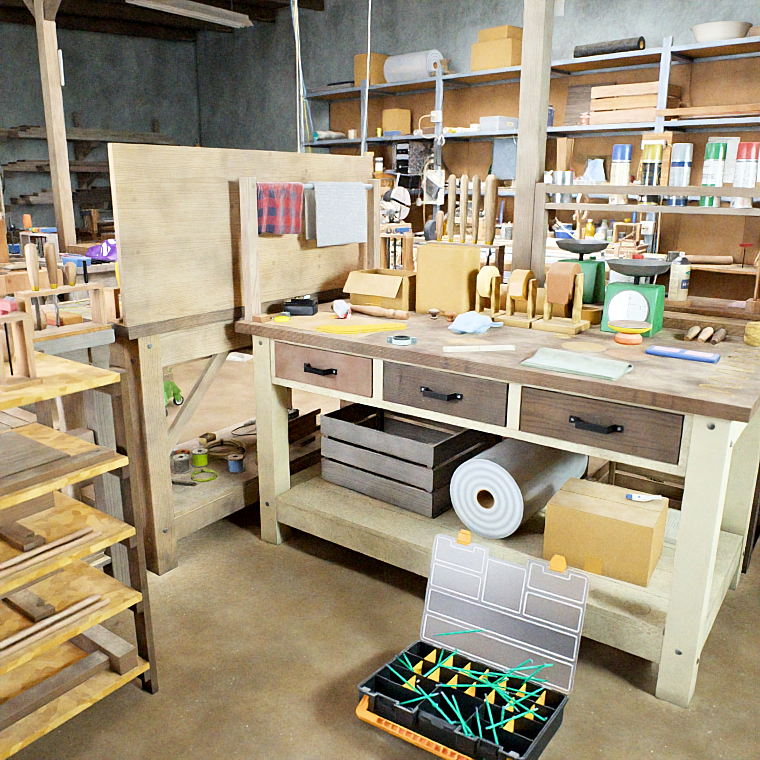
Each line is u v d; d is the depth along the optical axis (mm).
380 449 2389
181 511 2372
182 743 1630
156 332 2157
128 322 2068
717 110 4299
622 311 2196
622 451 1705
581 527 1985
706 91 4726
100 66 8059
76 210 8114
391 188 6615
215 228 2279
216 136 9096
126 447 1607
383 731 1674
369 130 7066
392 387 2078
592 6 5214
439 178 5989
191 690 1805
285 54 7824
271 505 2509
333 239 2612
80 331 1956
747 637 2027
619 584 1941
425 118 6522
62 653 1787
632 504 2013
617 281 2280
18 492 1419
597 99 5263
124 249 2018
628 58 4784
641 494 2079
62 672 1663
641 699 1781
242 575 2345
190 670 1880
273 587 2277
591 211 5499
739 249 4763
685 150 2221
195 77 9155
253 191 2264
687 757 1595
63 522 1678
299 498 2466
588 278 2566
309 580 2319
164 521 2312
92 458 1557
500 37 5423
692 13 4722
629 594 1893
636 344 2049
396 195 5516
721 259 4685
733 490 2201
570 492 2091
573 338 2133
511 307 2357
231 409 4069
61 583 1744
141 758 1585
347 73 7184
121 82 8308
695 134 4830
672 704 1762
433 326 2298
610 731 1675
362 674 1872
